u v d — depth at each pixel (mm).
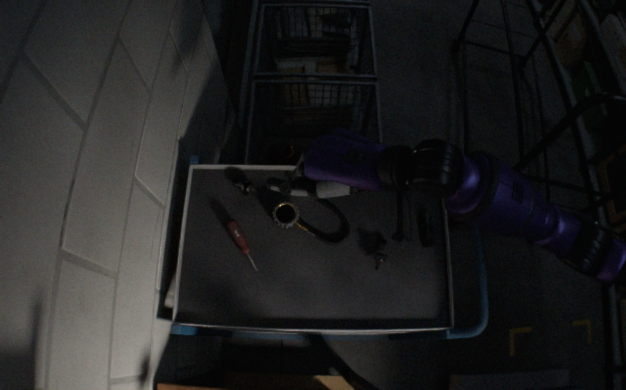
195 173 1134
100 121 689
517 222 688
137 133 865
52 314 536
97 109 674
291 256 1052
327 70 2041
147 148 929
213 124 1585
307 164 790
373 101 1707
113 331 745
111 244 750
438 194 685
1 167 422
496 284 1875
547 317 1806
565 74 2211
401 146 726
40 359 487
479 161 688
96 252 688
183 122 1201
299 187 817
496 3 2578
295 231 1075
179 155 1176
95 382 646
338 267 1041
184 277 1030
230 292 1018
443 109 2226
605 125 1975
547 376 1545
